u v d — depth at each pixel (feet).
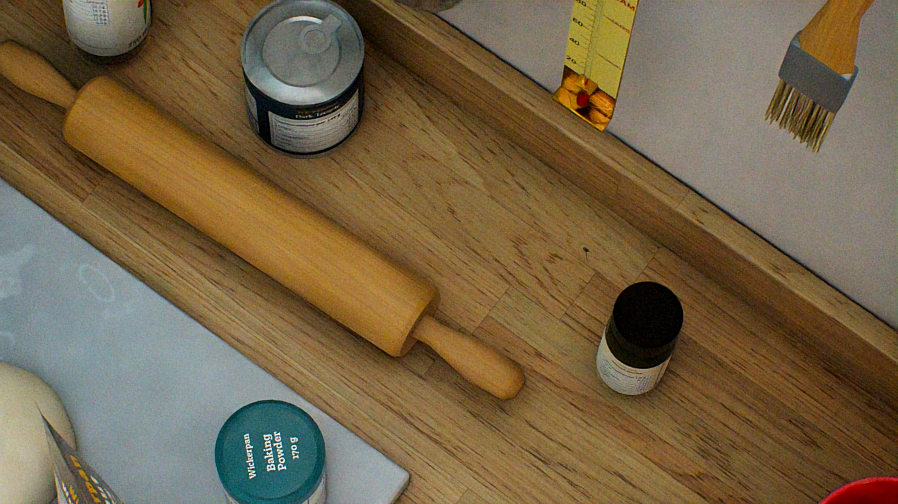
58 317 4.201
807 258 4.139
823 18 3.018
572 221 4.394
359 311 4.145
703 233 4.205
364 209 4.387
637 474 4.177
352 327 4.187
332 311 4.186
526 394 4.237
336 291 4.153
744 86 3.763
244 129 4.451
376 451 4.117
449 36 4.337
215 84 4.492
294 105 4.189
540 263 4.353
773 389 4.260
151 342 4.188
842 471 4.194
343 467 4.099
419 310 4.126
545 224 4.389
